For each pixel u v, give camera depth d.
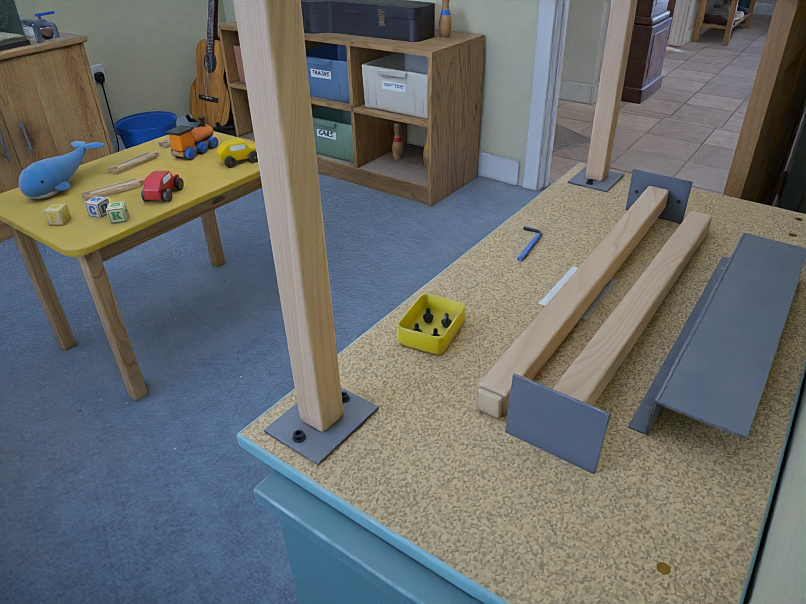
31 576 1.215
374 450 0.627
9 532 1.303
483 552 0.527
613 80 1.065
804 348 0.746
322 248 0.540
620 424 0.649
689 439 0.628
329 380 0.617
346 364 0.741
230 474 1.433
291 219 0.500
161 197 1.509
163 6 3.088
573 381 0.625
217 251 2.203
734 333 0.695
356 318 1.947
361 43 2.424
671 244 0.887
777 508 0.549
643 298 0.761
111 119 3.035
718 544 0.525
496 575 0.508
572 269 0.912
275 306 2.013
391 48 2.351
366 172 2.744
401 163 2.803
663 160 3.017
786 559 0.412
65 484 1.413
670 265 0.833
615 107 1.091
